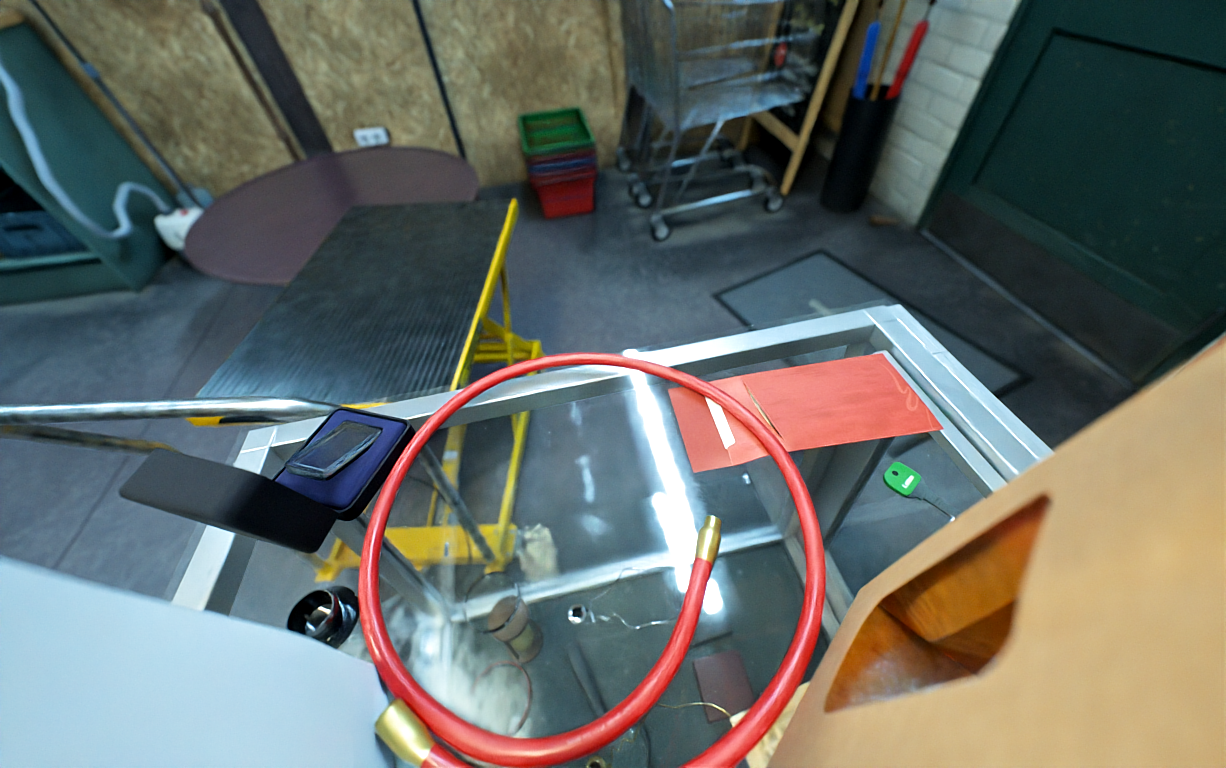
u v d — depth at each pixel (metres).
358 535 0.539
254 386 0.859
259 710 0.192
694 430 0.386
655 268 2.115
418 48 2.276
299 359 0.902
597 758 0.449
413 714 0.256
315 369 0.880
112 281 2.199
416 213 1.268
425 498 1.398
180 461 0.280
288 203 1.821
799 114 2.307
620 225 2.388
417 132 2.511
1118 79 1.428
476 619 0.776
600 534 1.285
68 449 1.620
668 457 1.436
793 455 1.414
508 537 1.185
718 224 2.331
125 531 1.400
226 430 1.629
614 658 0.725
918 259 2.023
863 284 1.931
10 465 1.591
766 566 0.802
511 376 0.434
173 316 2.081
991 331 1.709
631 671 0.713
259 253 1.586
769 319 1.827
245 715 0.186
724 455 0.368
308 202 1.819
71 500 1.485
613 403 1.596
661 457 1.438
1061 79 1.562
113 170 2.222
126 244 2.197
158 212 2.404
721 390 0.395
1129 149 1.428
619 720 0.252
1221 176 1.267
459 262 1.096
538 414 1.585
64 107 2.076
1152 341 1.441
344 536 0.535
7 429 0.592
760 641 0.728
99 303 2.173
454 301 0.996
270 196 1.868
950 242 2.031
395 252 1.140
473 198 1.763
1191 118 1.301
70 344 1.989
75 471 1.557
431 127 2.507
